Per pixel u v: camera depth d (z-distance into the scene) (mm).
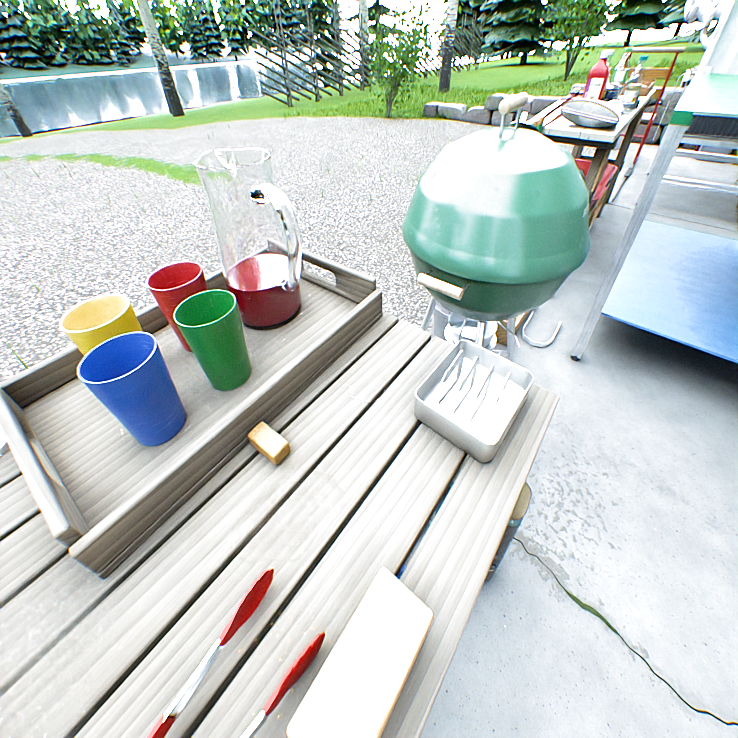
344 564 303
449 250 719
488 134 729
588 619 876
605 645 839
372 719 206
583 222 709
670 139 1024
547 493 1117
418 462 373
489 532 319
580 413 1346
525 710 762
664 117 4167
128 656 261
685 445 1232
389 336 531
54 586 296
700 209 2801
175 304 441
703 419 1310
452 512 333
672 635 849
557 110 1792
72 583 297
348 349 511
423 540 316
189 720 236
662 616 877
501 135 707
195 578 298
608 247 2357
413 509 336
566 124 1635
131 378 323
